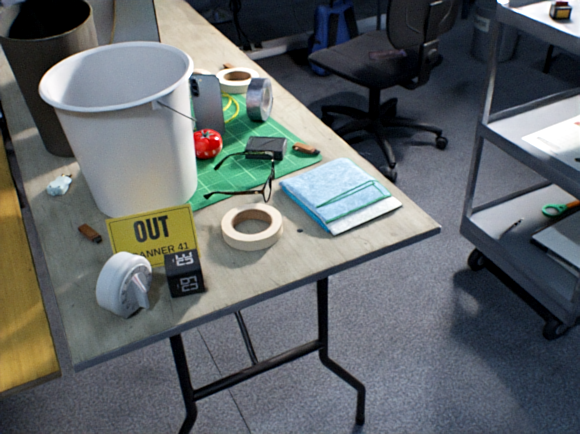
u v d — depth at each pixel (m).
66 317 1.014
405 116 3.073
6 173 1.369
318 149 1.398
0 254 1.148
